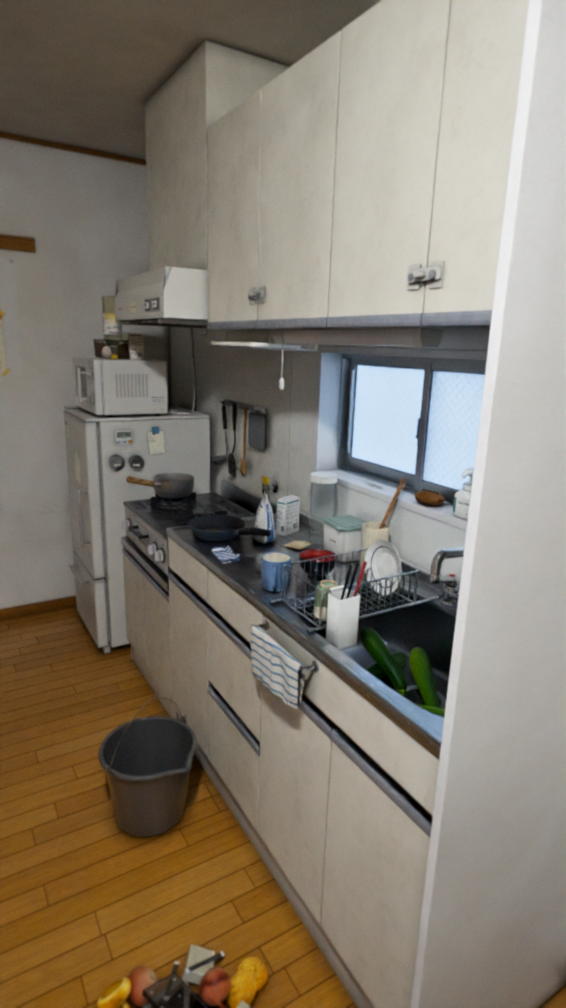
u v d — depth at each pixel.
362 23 1.193
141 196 3.041
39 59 1.956
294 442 2.256
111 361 2.554
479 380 1.589
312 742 1.367
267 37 1.767
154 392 2.686
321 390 2.066
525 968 1.292
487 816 1.050
